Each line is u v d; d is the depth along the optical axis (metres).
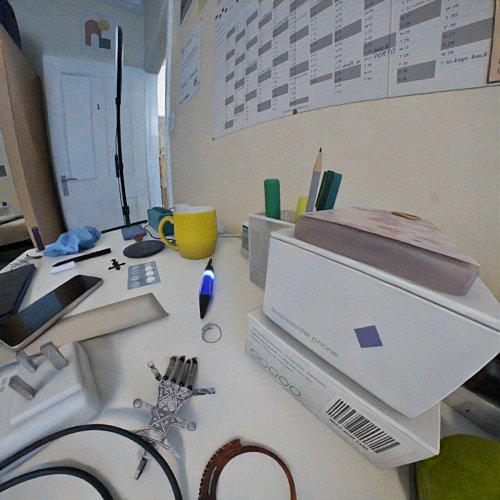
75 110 0.840
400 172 0.155
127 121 1.122
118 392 0.092
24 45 0.509
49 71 0.615
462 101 0.082
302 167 0.268
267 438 0.074
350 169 0.206
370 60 0.128
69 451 0.051
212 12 0.291
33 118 0.643
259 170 0.350
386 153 0.161
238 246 0.377
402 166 0.151
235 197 0.440
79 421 0.062
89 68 0.759
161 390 0.089
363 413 0.054
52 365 0.073
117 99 0.474
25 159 0.600
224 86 0.354
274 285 0.093
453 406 0.062
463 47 0.064
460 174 0.104
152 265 0.284
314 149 0.240
